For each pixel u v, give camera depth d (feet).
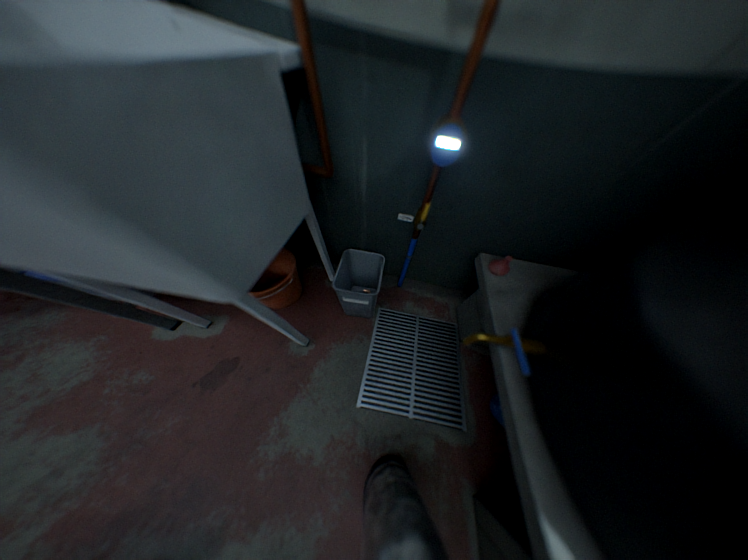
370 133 1.798
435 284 3.807
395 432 2.335
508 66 1.359
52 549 1.765
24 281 1.699
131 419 2.189
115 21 1.324
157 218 0.805
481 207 2.228
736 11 1.182
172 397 2.315
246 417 2.266
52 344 2.534
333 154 2.017
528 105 1.491
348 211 2.619
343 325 3.055
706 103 1.424
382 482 1.650
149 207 0.776
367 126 1.758
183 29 1.270
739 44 1.254
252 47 1.254
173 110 0.791
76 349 2.520
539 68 1.351
